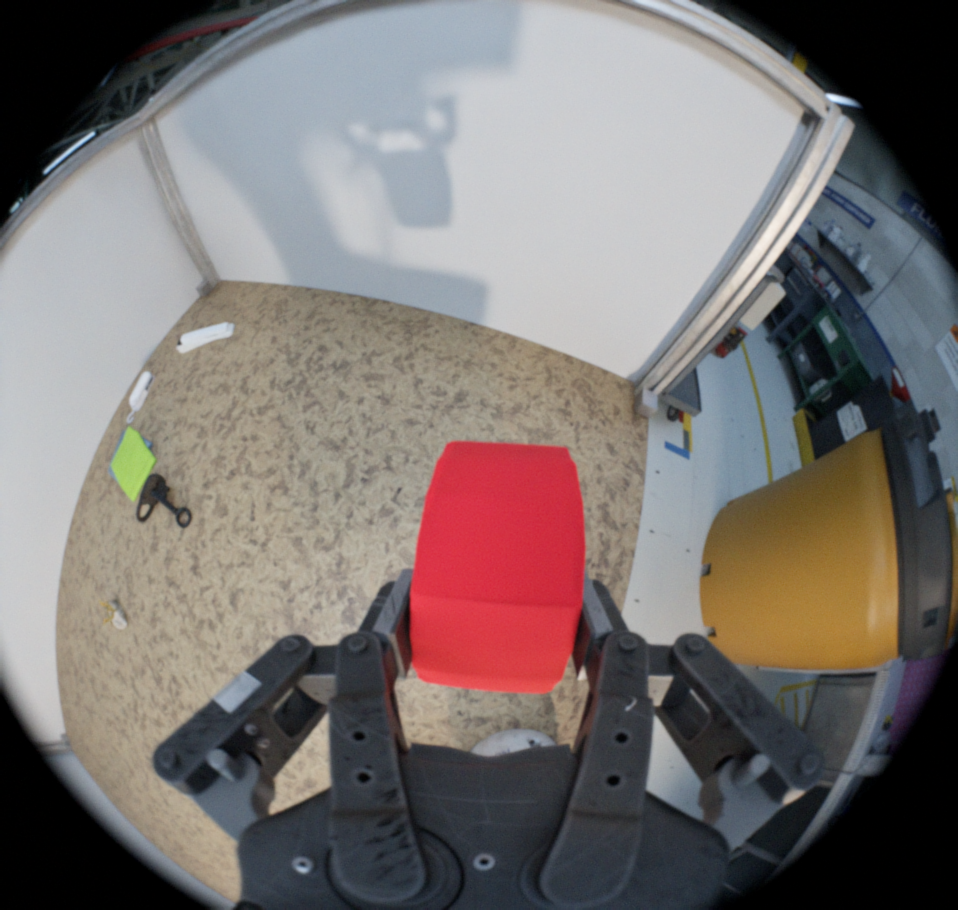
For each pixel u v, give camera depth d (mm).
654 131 169
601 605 78
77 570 265
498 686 86
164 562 346
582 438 508
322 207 408
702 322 349
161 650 276
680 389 1265
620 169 239
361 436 477
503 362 559
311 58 121
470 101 207
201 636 311
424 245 456
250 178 336
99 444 404
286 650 58
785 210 135
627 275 380
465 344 570
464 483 99
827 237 1021
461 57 143
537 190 313
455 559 85
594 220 324
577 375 563
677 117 136
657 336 452
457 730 311
